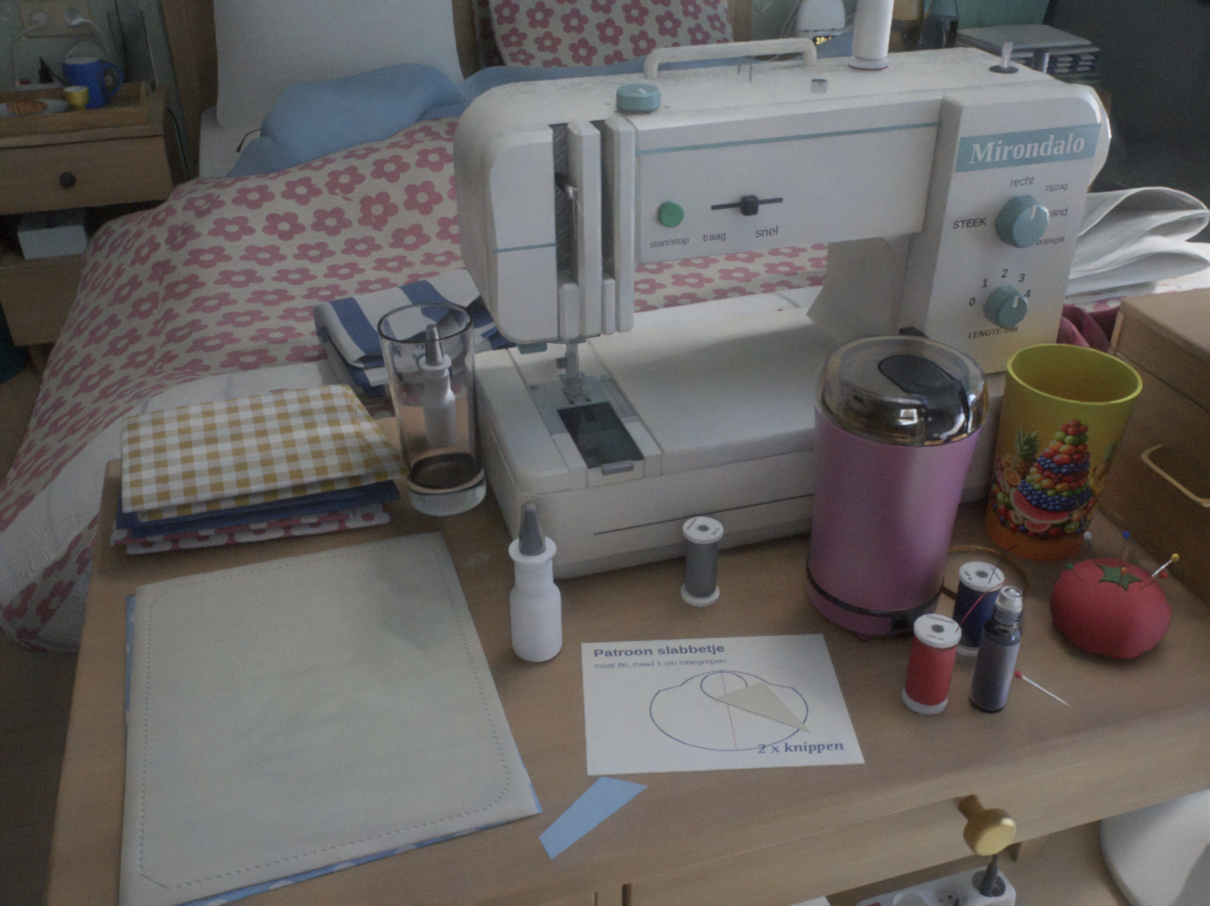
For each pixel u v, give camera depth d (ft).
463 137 2.251
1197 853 4.574
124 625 2.301
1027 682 2.138
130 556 2.503
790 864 2.129
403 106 7.100
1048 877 4.635
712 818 1.867
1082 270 4.213
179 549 2.502
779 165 2.174
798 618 2.304
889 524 2.075
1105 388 2.415
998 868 4.674
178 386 3.954
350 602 2.337
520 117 2.095
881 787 1.924
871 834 2.157
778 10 9.936
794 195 2.216
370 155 5.834
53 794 5.051
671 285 5.080
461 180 2.286
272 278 5.207
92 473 3.625
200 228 5.448
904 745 2.003
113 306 5.224
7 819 4.932
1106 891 4.575
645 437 2.337
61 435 4.366
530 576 2.094
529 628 2.143
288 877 1.768
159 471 2.468
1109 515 2.594
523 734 2.033
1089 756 2.048
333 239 5.524
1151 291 4.448
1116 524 2.580
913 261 2.414
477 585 2.405
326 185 5.724
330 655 2.197
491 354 2.674
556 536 2.310
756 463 2.366
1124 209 4.695
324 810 1.870
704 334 2.759
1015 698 2.102
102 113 7.657
